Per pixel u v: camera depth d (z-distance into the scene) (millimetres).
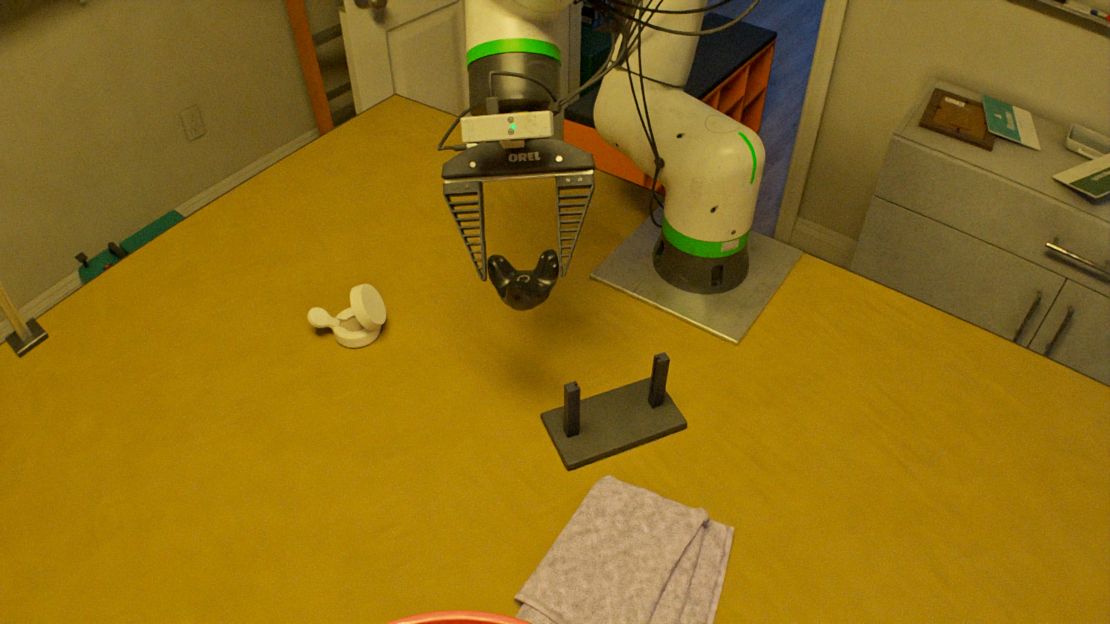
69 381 986
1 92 1743
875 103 2025
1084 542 810
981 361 1038
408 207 1296
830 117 2141
